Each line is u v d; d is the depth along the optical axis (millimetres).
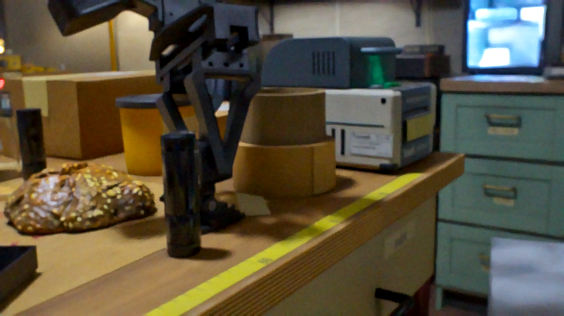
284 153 515
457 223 2234
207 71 401
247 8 391
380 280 541
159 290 327
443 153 722
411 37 2576
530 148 1847
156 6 425
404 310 491
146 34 3505
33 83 744
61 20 401
